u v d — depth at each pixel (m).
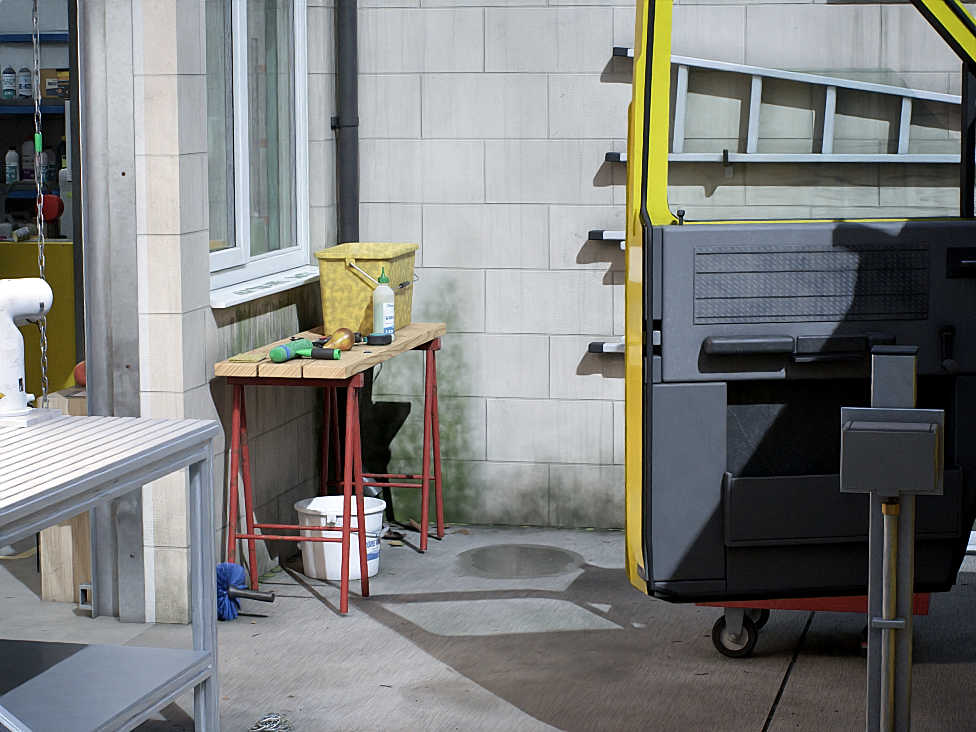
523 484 8.535
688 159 8.194
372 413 8.624
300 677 6.432
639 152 5.353
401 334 7.888
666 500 5.401
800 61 8.154
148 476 5.320
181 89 6.892
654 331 5.358
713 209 8.276
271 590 7.504
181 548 7.019
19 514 4.649
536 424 8.499
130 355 6.978
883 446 4.419
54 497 4.807
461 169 8.450
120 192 6.926
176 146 6.879
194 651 5.727
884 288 5.420
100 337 7.065
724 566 5.442
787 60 8.163
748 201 8.247
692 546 5.424
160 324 6.952
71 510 4.916
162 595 7.049
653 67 5.316
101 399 7.087
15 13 12.551
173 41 6.844
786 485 5.406
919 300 5.437
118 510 7.043
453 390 8.550
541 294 8.441
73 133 10.333
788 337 5.346
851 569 5.492
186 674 5.576
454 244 8.487
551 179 8.386
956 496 5.476
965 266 5.414
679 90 8.189
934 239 5.429
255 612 7.209
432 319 8.536
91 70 6.974
